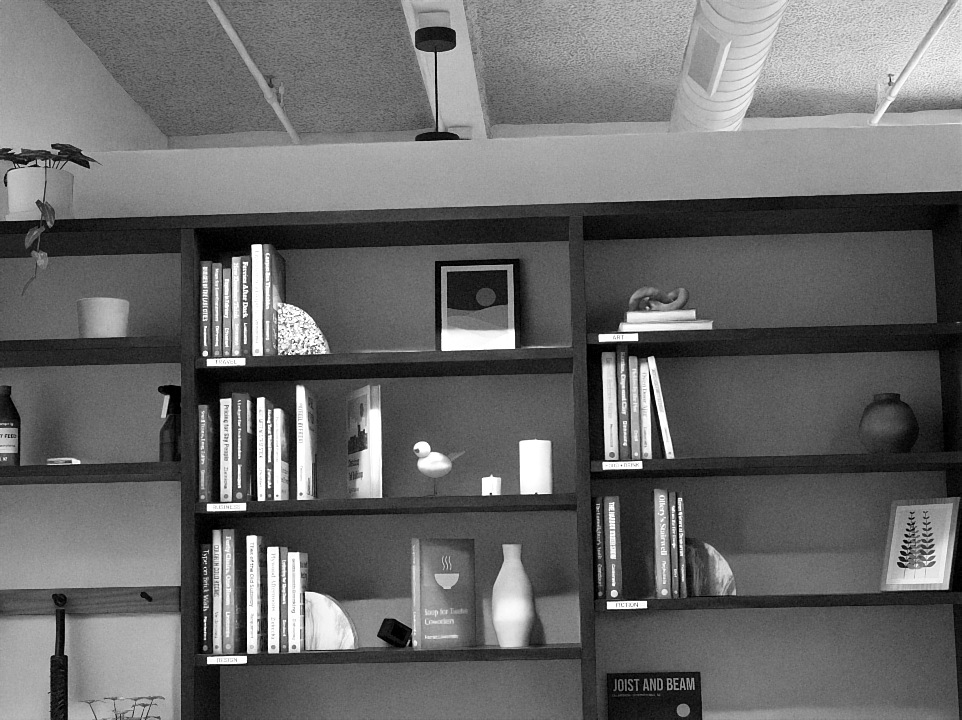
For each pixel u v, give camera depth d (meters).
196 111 8.167
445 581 3.902
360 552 4.096
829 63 7.612
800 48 7.386
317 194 4.229
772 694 4.008
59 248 4.122
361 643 4.069
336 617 3.888
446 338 4.102
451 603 3.906
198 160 4.255
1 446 4.040
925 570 3.845
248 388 4.158
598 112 8.332
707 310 4.128
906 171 4.165
